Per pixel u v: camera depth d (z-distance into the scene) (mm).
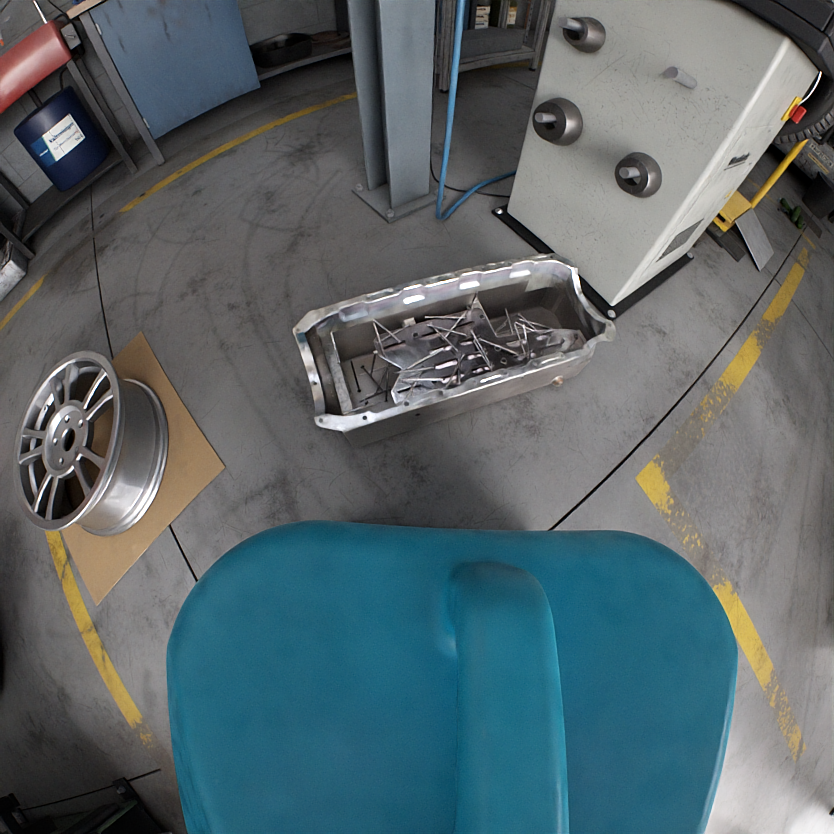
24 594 629
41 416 635
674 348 858
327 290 891
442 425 788
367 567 219
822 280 1030
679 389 822
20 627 595
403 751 139
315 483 751
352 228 959
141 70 701
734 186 603
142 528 707
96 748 514
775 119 343
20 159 816
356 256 925
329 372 699
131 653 619
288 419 791
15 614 605
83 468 581
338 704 156
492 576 165
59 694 551
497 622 139
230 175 1074
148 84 775
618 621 190
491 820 80
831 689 524
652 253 656
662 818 95
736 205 988
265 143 1137
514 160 1082
